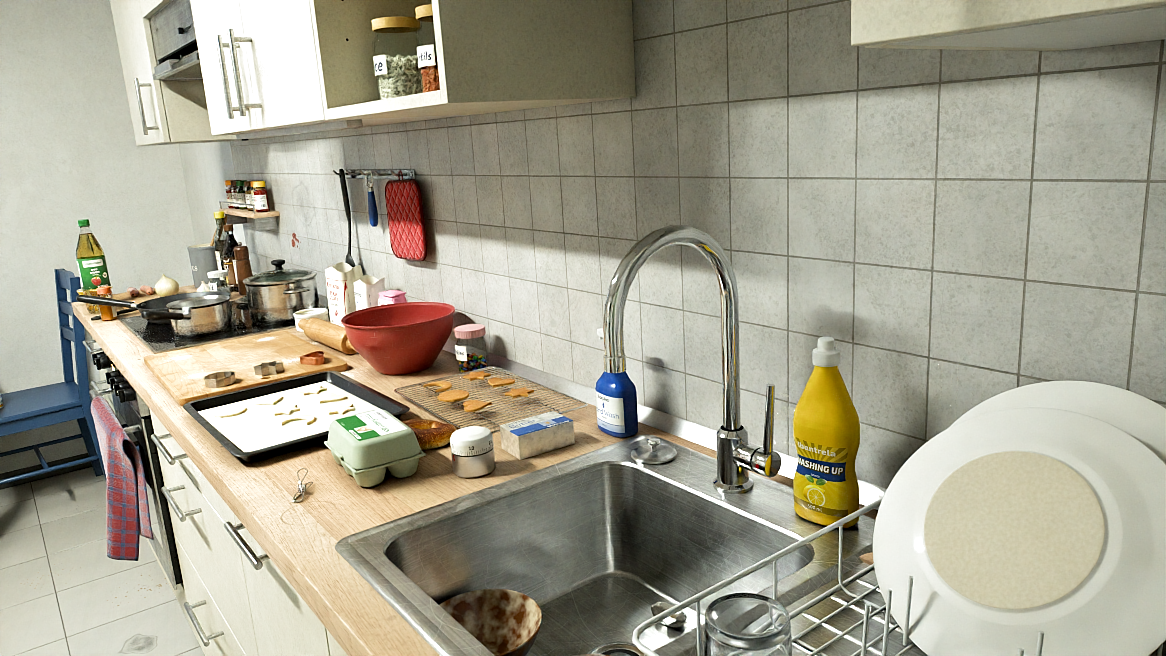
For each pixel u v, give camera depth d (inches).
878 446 39.49
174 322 85.34
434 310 72.51
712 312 46.88
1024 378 33.20
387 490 45.24
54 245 142.13
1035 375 32.82
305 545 39.54
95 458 132.33
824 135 38.64
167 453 65.12
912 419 37.71
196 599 78.79
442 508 42.36
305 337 83.28
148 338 86.42
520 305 63.73
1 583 110.27
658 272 49.98
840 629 30.59
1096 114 29.34
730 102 42.88
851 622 31.15
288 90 59.88
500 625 41.51
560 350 60.37
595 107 51.85
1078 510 26.50
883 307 37.83
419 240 73.35
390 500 43.95
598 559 47.69
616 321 35.89
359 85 55.55
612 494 47.34
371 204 80.63
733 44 41.99
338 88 54.73
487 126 62.67
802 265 41.11
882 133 36.22
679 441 49.67
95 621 99.71
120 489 81.66
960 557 28.05
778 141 40.86
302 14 54.87
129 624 98.65
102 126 143.73
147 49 96.21
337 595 34.95
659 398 52.18
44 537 123.12
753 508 40.27
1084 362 31.24
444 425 52.31
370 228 84.88
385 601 34.27
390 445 45.66
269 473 48.66
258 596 54.02
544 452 49.16
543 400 56.77
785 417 43.92
